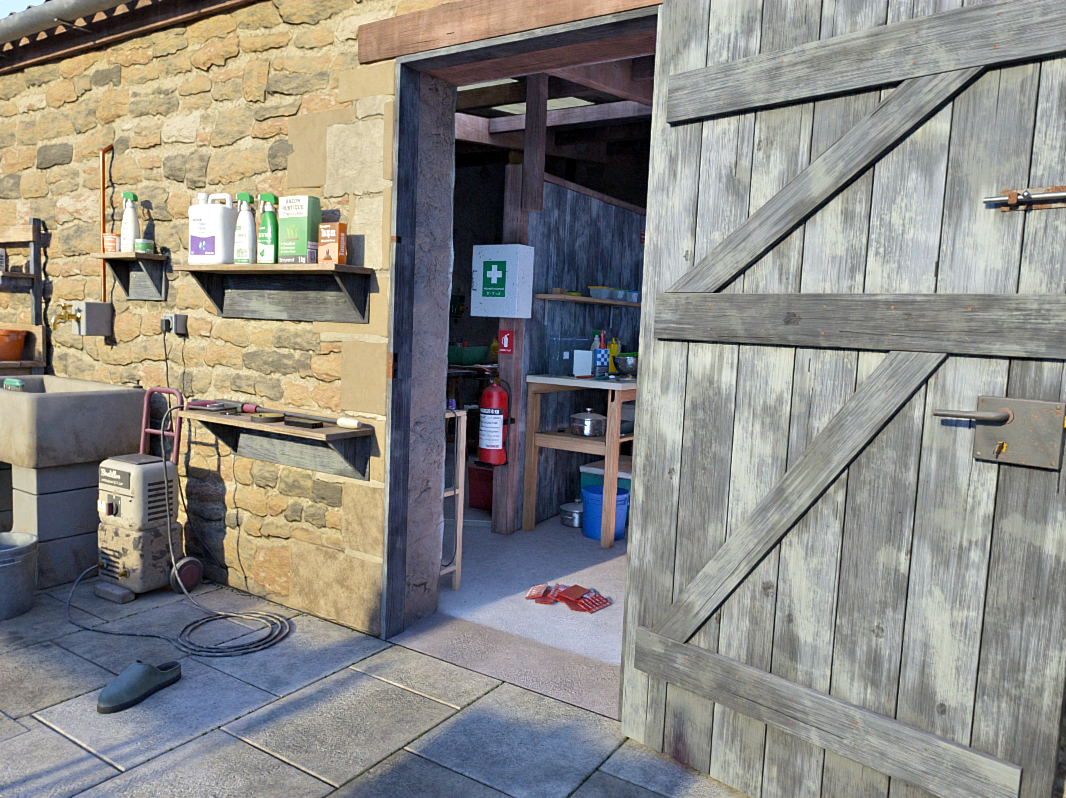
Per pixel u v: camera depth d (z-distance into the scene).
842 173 1.697
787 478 1.814
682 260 2.020
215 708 2.307
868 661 1.720
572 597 3.288
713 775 2.014
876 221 1.672
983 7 1.493
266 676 2.526
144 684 2.335
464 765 2.067
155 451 3.598
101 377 3.810
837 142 1.702
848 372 1.727
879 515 1.691
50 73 3.908
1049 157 1.448
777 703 1.853
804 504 1.787
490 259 4.121
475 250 4.171
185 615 3.000
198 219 3.053
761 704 1.882
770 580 1.879
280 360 3.099
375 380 2.807
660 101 2.050
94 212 3.768
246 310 3.166
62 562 3.265
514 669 2.657
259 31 3.060
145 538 3.086
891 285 1.655
